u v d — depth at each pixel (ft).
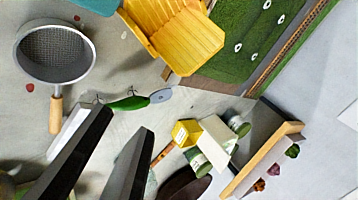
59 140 1.047
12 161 1.035
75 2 0.687
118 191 0.230
